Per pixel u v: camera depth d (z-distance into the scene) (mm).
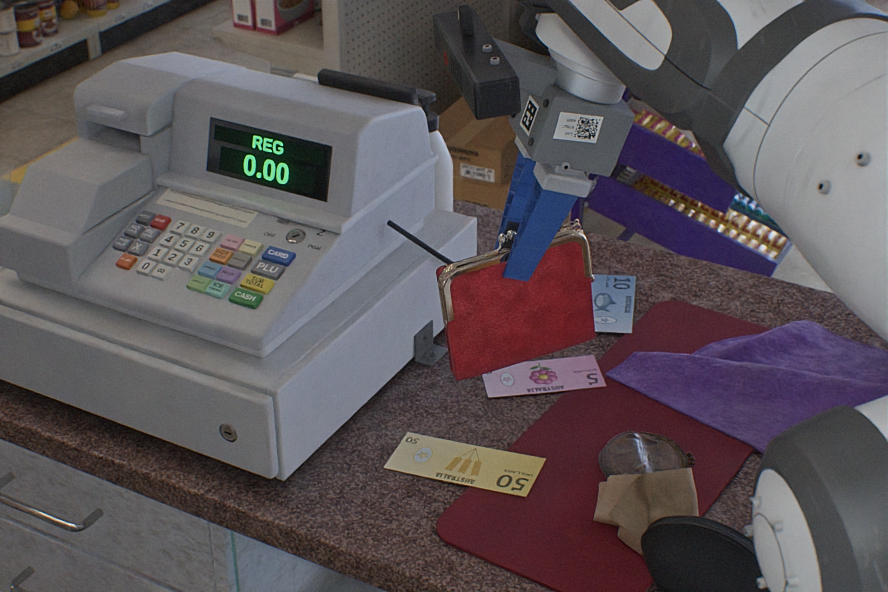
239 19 3641
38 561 1600
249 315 1343
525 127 953
